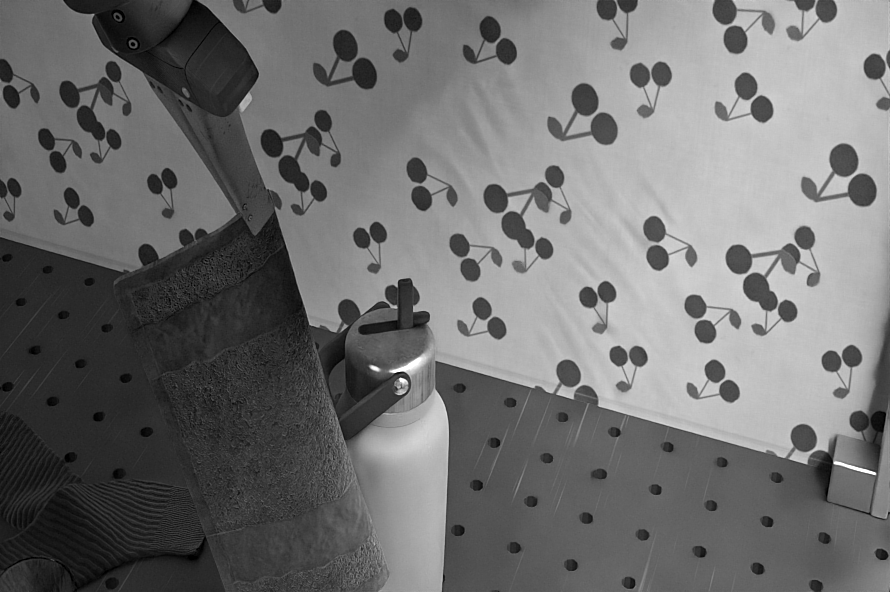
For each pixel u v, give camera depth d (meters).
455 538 1.292
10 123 1.530
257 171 0.945
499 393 1.432
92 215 1.543
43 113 1.509
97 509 1.276
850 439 1.333
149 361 1.002
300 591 1.059
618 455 1.372
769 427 1.365
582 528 1.304
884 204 1.237
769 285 1.306
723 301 1.328
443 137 1.359
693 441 1.388
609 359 1.395
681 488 1.342
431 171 1.378
